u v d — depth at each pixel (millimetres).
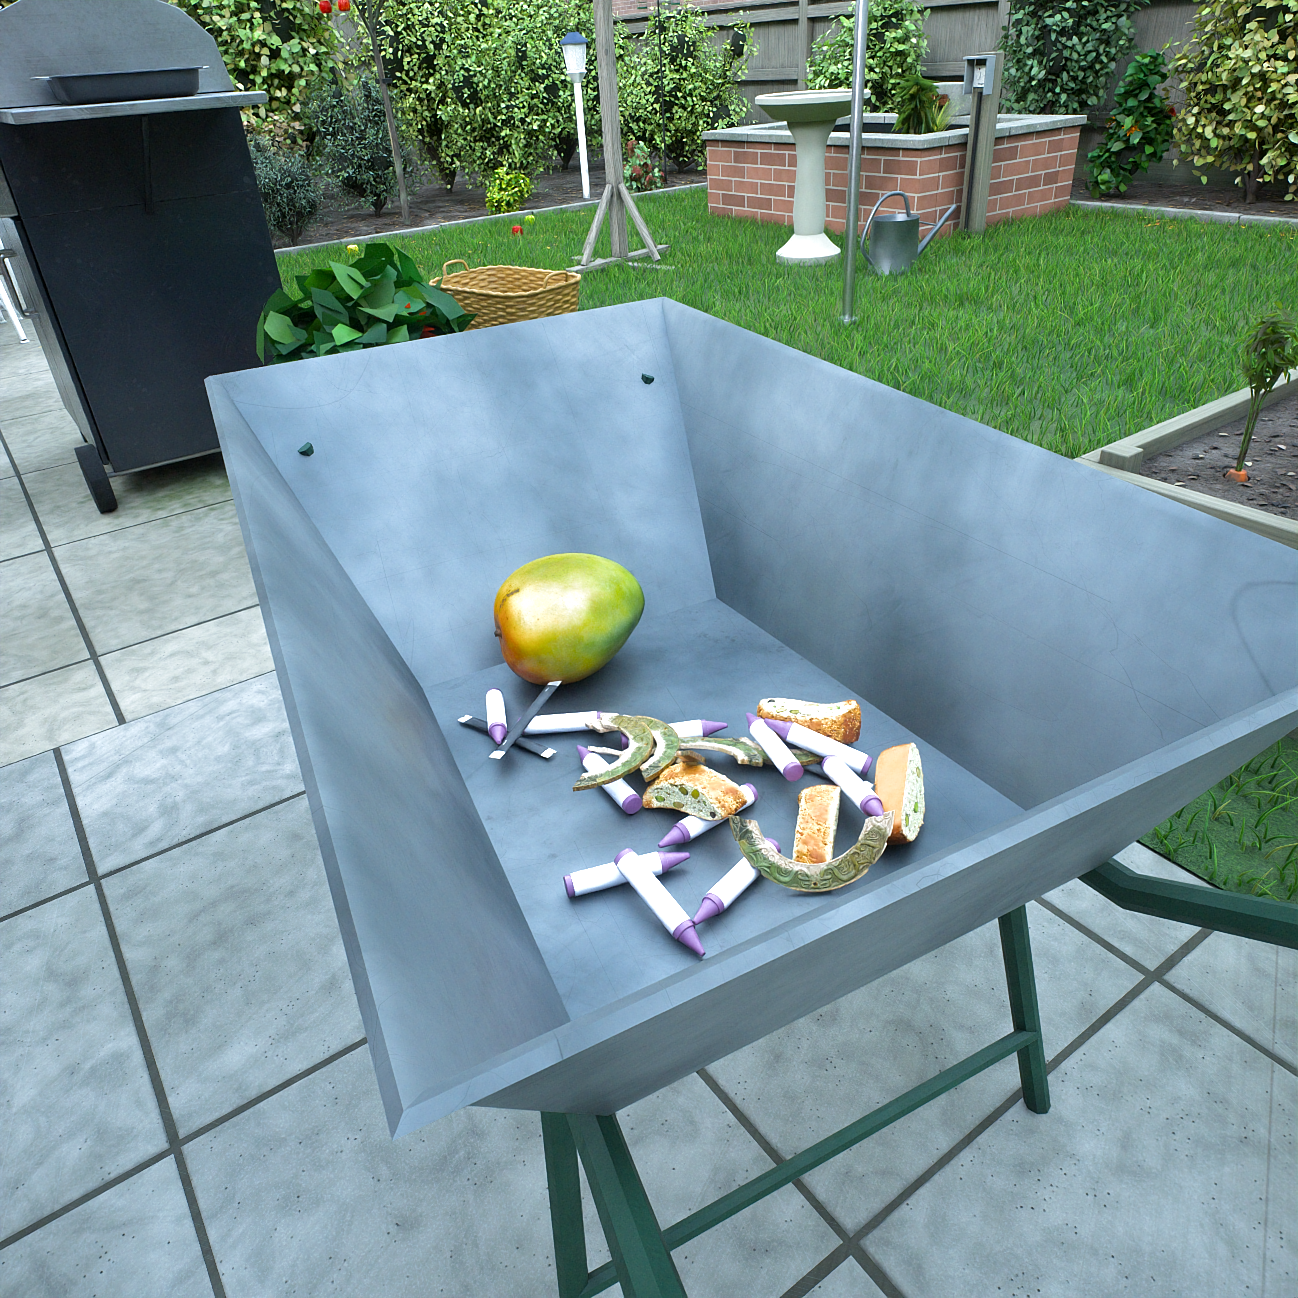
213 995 1108
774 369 1021
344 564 981
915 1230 846
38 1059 1049
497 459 1064
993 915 658
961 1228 846
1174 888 674
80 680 1714
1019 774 769
